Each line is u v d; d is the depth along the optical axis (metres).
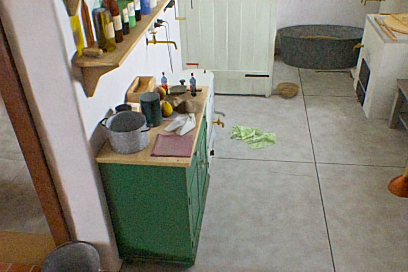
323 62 4.686
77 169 1.941
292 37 4.598
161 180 1.970
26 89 1.712
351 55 4.654
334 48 4.561
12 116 1.775
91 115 1.867
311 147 3.404
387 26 3.515
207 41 3.915
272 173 3.120
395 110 3.507
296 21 4.980
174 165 1.879
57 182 2.008
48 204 2.075
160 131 2.101
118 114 2.012
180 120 2.185
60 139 1.847
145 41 2.717
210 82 2.848
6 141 3.608
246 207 2.806
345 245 2.496
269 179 3.059
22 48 1.603
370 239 2.532
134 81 2.458
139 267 2.395
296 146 3.422
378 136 3.519
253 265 2.386
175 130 2.106
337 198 2.860
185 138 2.030
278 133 3.602
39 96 1.725
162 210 2.088
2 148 3.514
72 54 1.646
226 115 3.899
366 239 2.532
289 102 4.090
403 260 2.388
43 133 1.839
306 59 4.710
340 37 4.942
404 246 2.477
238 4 3.677
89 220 2.141
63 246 2.259
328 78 4.547
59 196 2.064
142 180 1.985
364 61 3.911
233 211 2.776
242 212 2.765
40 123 1.808
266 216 2.727
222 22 3.790
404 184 2.833
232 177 3.091
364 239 2.533
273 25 3.751
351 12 4.840
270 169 3.163
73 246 2.218
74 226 2.184
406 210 2.740
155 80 3.037
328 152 3.336
